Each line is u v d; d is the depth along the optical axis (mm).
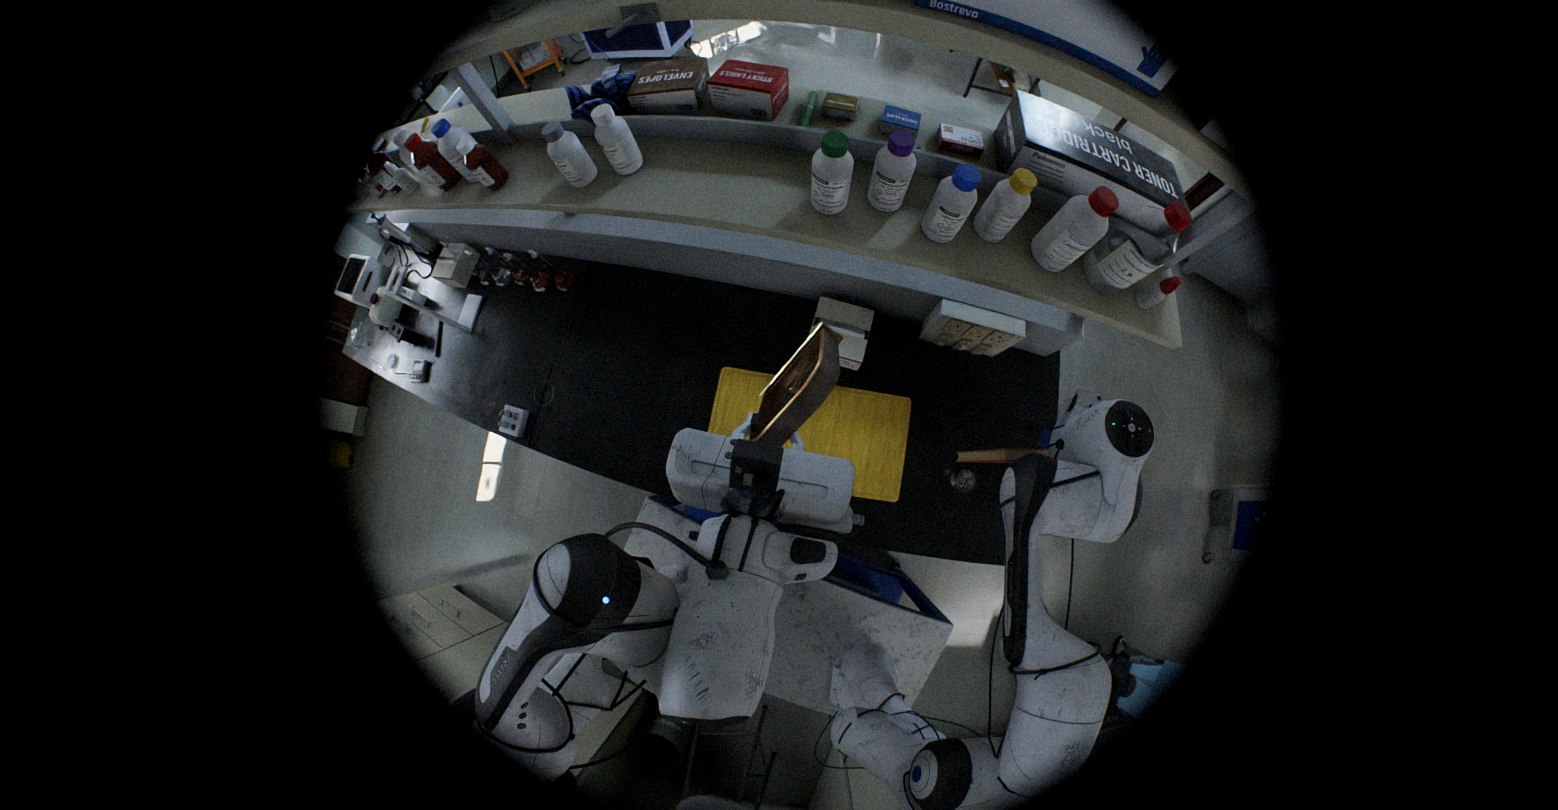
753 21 2491
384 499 1543
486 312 904
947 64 2338
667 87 486
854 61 2314
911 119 498
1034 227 477
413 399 1707
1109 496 337
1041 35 167
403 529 1506
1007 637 326
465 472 1611
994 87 2282
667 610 276
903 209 480
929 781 267
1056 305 463
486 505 1573
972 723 1314
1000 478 797
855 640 867
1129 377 1730
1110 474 339
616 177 500
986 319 721
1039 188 449
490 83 2262
